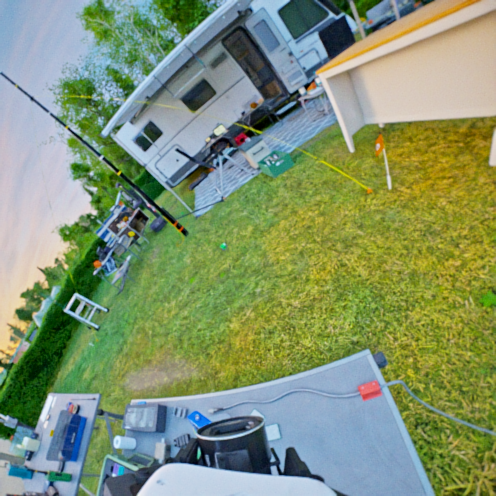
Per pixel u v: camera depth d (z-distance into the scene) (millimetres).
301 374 377
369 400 240
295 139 2419
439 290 482
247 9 1965
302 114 2888
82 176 8281
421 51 417
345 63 731
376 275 763
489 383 230
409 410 385
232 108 3598
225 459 104
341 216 1130
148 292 2837
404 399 417
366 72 785
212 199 3331
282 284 1242
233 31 2351
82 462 514
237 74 3019
